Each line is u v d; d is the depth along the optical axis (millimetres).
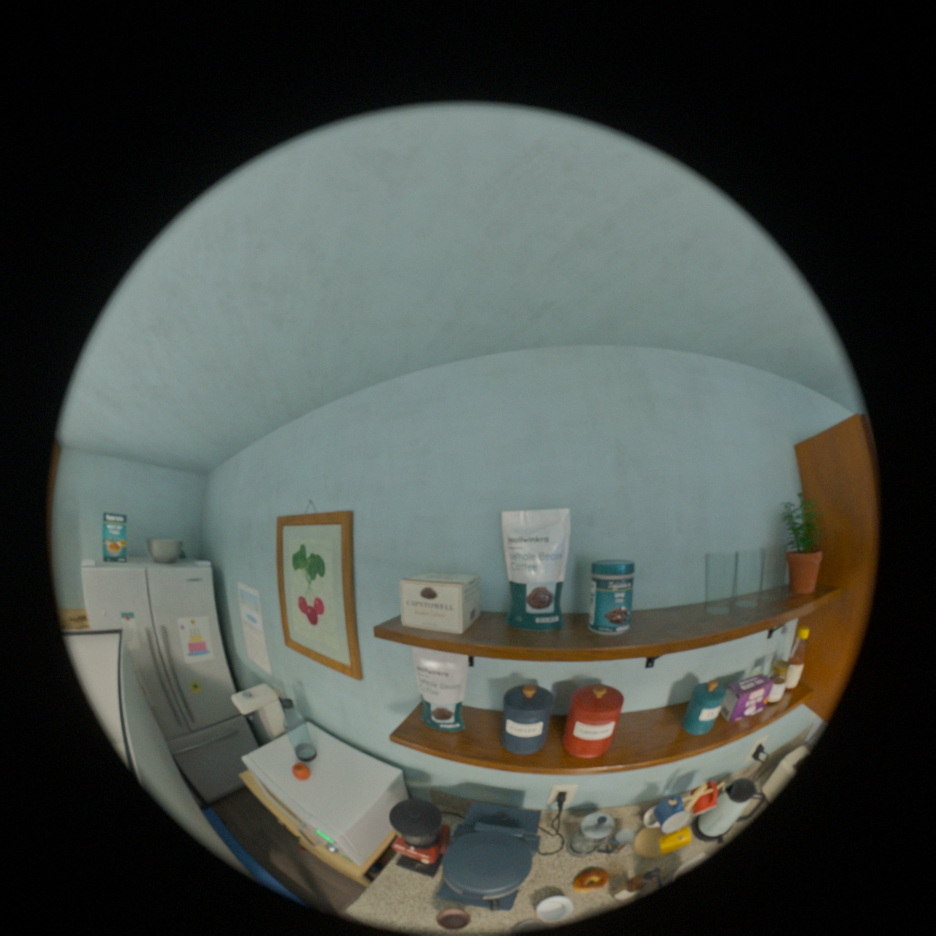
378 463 678
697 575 394
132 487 671
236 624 1002
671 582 418
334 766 488
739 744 213
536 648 332
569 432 518
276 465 878
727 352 325
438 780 546
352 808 329
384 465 670
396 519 644
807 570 167
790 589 217
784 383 249
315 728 661
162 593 614
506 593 540
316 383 650
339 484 725
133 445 509
